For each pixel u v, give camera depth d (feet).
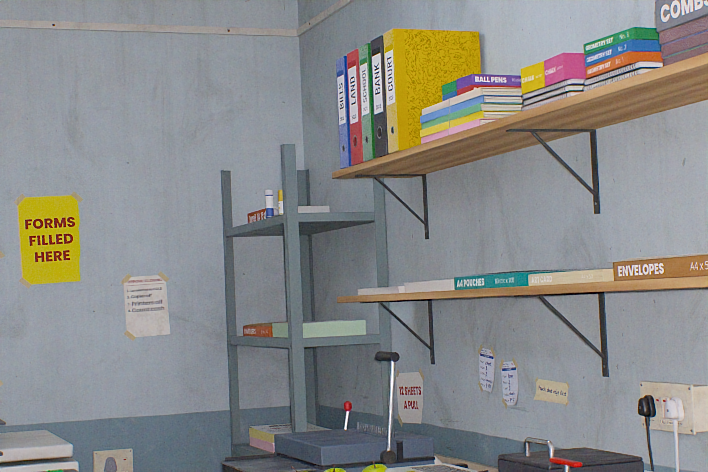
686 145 8.708
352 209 14.584
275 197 15.967
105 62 15.362
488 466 11.468
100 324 15.158
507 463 8.048
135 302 15.310
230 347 15.555
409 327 13.151
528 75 9.341
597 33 9.714
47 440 13.133
